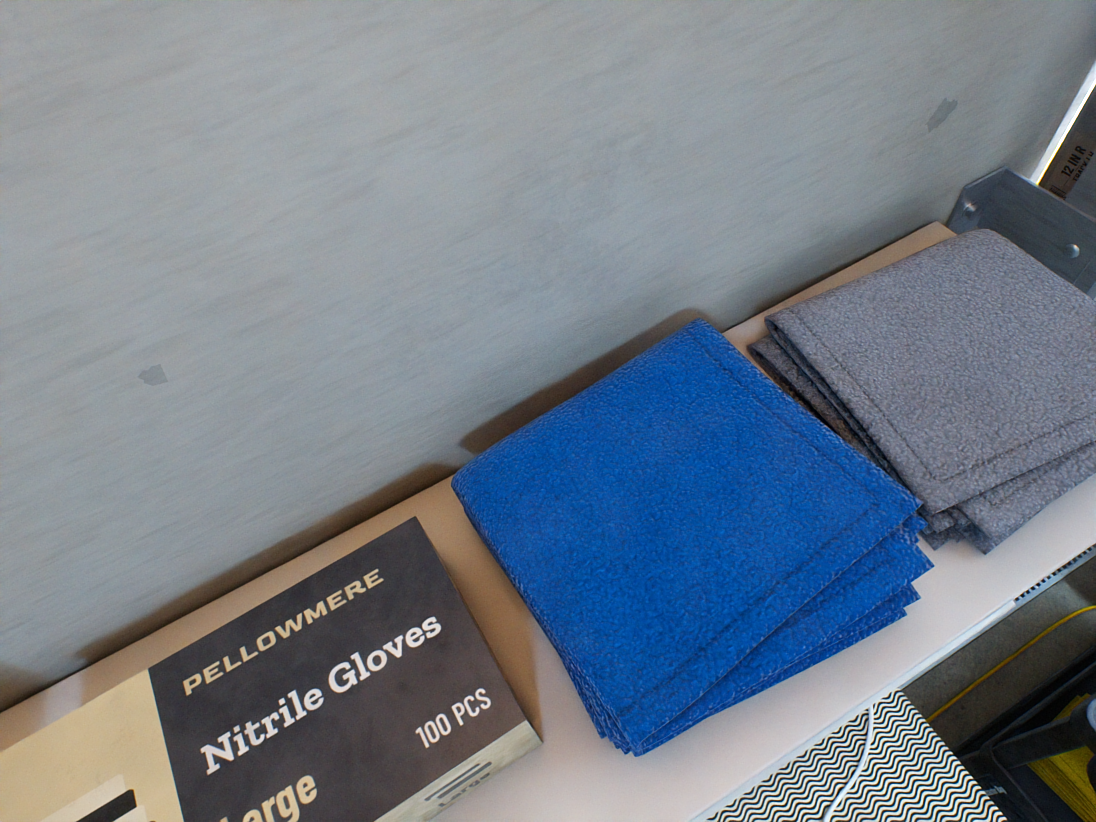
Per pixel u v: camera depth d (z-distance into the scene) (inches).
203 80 9.27
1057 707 54.27
